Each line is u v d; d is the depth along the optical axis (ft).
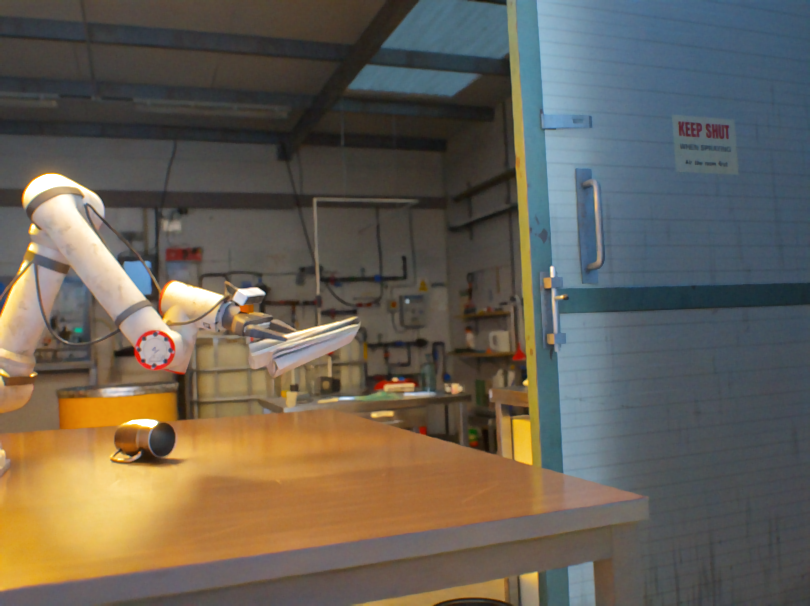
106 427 7.624
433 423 26.118
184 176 23.824
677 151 6.308
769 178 6.652
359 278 25.176
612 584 3.373
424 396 11.482
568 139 5.942
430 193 26.716
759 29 6.718
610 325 5.980
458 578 3.098
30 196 4.894
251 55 17.937
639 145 6.177
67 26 15.434
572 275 5.884
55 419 22.141
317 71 19.247
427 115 22.266
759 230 6.576
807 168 6.822
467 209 25.091
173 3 14.956
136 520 3.420
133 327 4.844
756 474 6.416
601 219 5.748
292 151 23.924
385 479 4.171
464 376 25.719
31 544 3.049
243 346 16.095
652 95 6.254
